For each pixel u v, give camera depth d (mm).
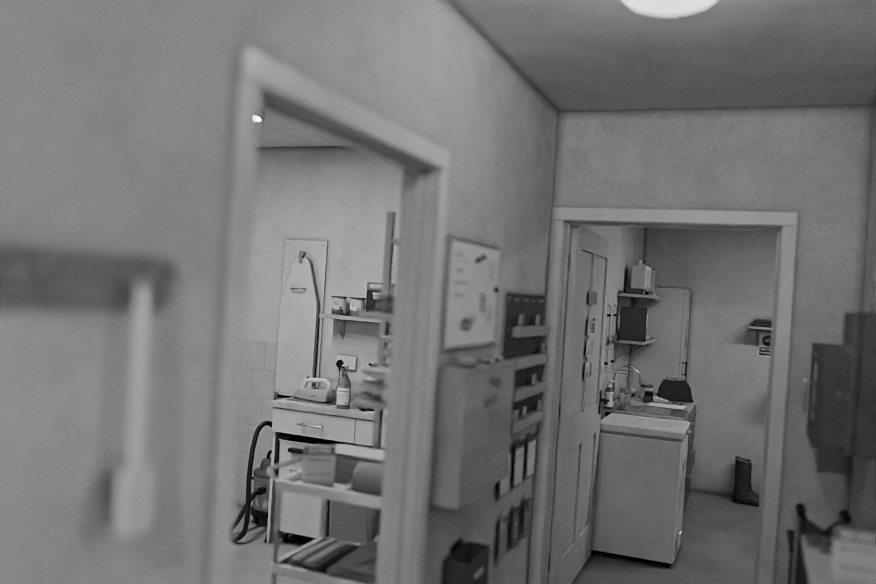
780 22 2598
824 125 3600
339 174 5470
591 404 4847
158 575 1476
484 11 2690
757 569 3690
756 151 3710
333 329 5459
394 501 2633
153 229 1412
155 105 1397
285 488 3166
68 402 1257
